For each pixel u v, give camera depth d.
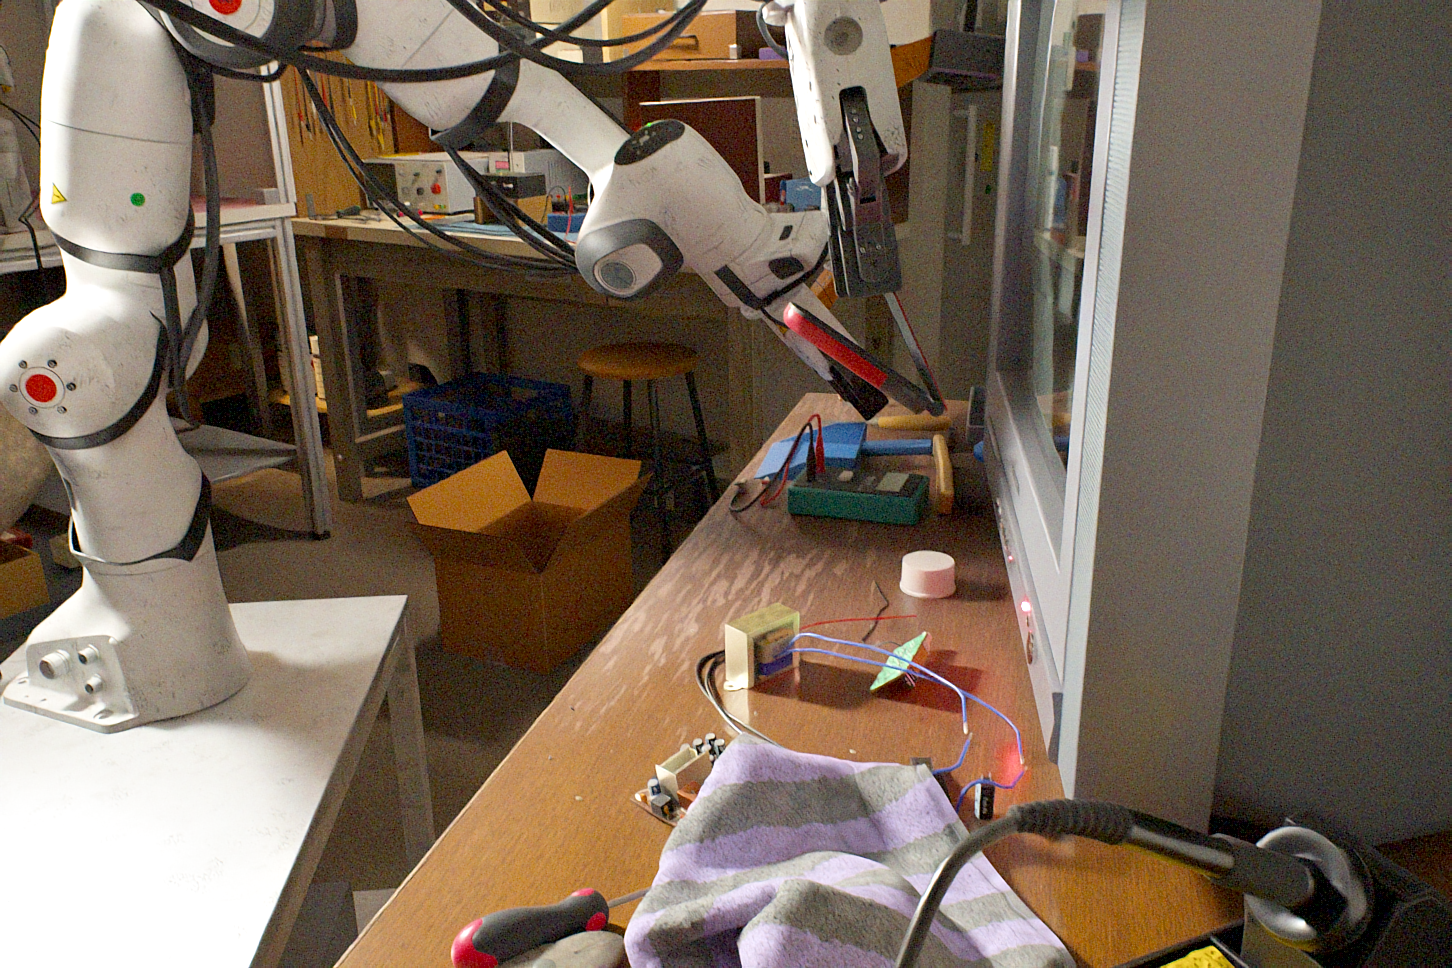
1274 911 0.460
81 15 0.954
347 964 0.536
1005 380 1.002
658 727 0.721
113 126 0.972
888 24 2.872
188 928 0.854
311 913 1.300
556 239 1.174
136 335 1.023
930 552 0.913
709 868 0.565
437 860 0.605
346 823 1.997
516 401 3.724
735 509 1.055
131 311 1.043
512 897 0.577
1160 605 0.527
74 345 0.965
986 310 3.424
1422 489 0.507
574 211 2.920
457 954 0.516
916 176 2.931
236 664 1.180
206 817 0.979
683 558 0.968
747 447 2.610
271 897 0.883
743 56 2.803
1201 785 0.553
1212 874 0.428
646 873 0.591
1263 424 0.498
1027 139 0.969
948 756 0.686
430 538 2.422
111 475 1.052
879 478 1.065
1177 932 0.547
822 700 0.748
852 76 0.667
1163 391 0.497
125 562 1.090
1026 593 0.729
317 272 3.258
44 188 1.000
